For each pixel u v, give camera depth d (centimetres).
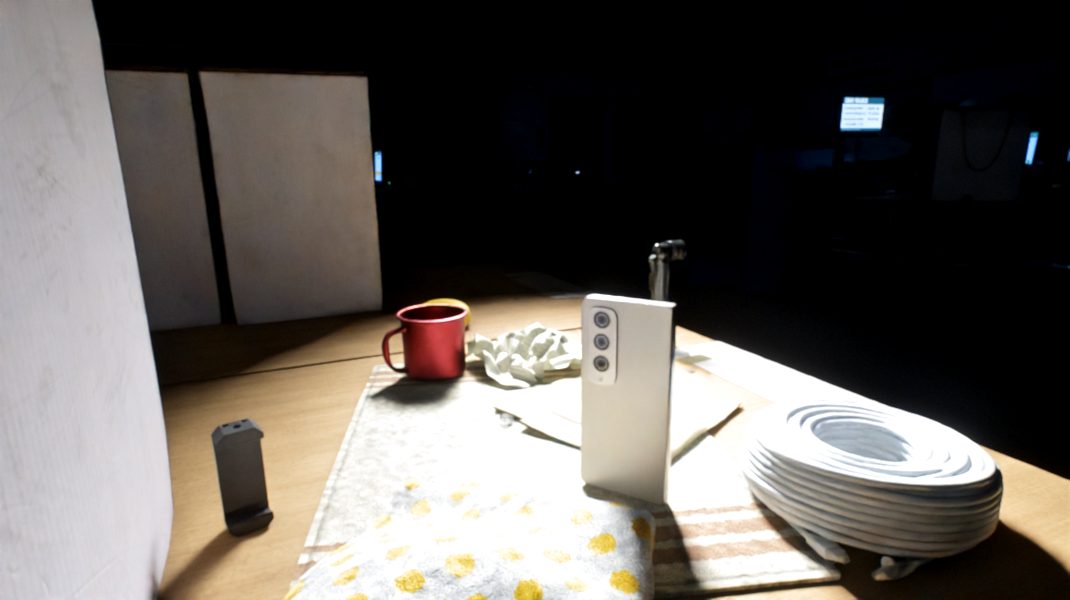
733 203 442.1
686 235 772.3
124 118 91.5
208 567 40.5
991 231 750.8
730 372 74.9
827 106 1255.5
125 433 34.3
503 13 1527.6
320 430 61.0
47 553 22.2
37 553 21.3
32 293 23.5
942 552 38.2
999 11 949.7
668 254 84.5
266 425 62.4
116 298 35.8
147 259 96.5
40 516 21.9
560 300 115.5
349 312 108.2
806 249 424.5
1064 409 231.8
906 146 1077.7
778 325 353.5
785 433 45.3
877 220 850.5
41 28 28.4
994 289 435.1
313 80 97.9
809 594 36.9
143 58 850.5
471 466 51.6
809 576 38.0
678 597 36.9
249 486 44.9
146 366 41.9
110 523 29.8
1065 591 36.9
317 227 103.0
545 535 37.4
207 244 99.6
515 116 1077.0
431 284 133.2
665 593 36.7
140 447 37.4
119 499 31.7
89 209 32.5
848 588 37.4
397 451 55.4
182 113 94.4
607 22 1638.3
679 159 1196.0
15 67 24.6
